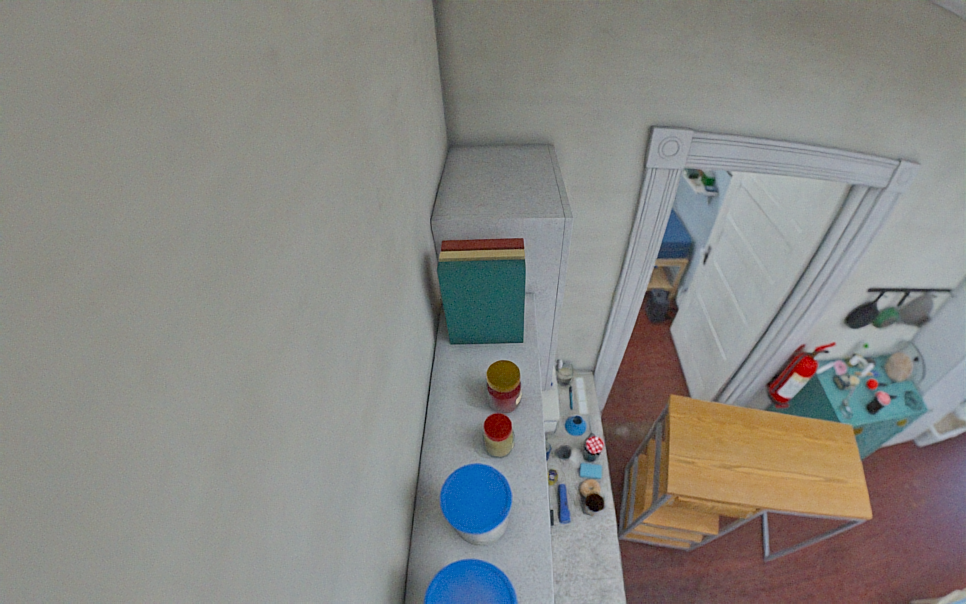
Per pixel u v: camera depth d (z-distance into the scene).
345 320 0.394
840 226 1.355
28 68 0.078
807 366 1.755
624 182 1.214
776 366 1.964
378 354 0.498
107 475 0.119
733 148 1.081
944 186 1.069
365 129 0.440
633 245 1.384
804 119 0.993
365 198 0.450
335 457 0.353
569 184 1.228
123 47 0.118
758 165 1.111
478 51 0.934
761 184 1.906
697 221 3.091
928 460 2.169
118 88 0.121
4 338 0.081
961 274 1.402
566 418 1.808
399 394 0.591
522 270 0.731
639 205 1.254
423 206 0.783
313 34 0.292
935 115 0.881
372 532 0.435
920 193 1.113
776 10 0.779
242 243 0.225
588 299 1.616
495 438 0.645
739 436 1.602
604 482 1.579
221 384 0.202
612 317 1.665
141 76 0.132
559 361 1.287
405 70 0.610
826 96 0.927
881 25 0.732
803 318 1.657
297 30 0.265
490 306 0.803
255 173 0.234
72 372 0.109
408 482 0.619
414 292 0.705
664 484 1.639
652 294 3.384
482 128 1.097
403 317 0.627
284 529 0.252
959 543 1.663
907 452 2.258
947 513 1.843
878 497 2.075
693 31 0.857
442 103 1.004
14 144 0.079
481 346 0.890
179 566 0.148
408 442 0.633
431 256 0.870
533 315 0.951
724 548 2.048
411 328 0.679
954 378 1.566
